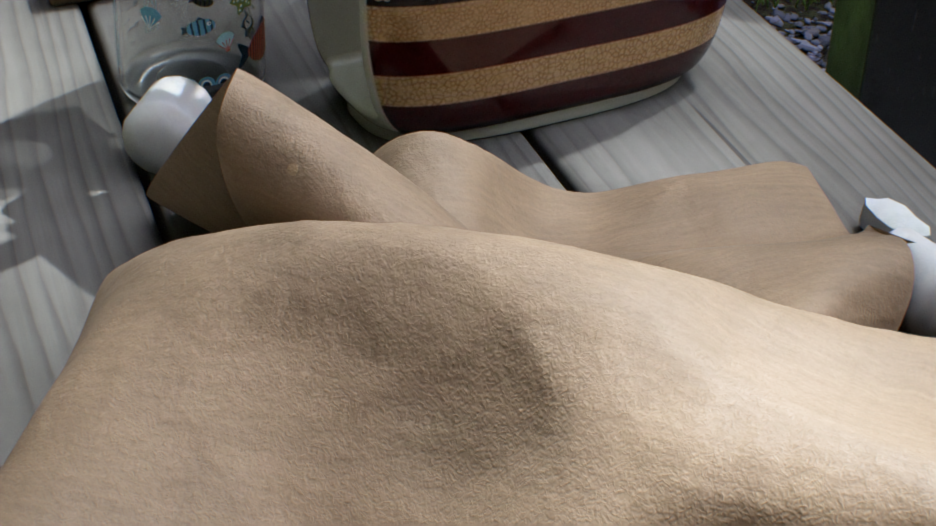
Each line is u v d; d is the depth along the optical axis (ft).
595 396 1.165
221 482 1.249
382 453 1.247
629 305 1.202
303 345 1.273
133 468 1.244
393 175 1.376
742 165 1.849
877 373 1.212
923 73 3.297
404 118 1.809
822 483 1.089
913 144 3.397
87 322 1.421
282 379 1.270
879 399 1.182
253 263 1.303
